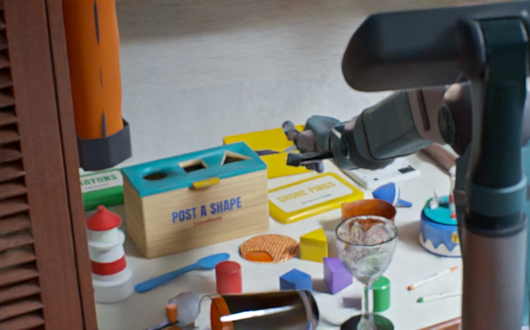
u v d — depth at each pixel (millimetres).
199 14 2361
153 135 2397
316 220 2182
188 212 2086
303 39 2407
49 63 1474
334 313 1938
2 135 1487
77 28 1532
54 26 1461
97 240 1958
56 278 1578
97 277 1976
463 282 1148
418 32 1068
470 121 1375
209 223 2107
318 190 2247
